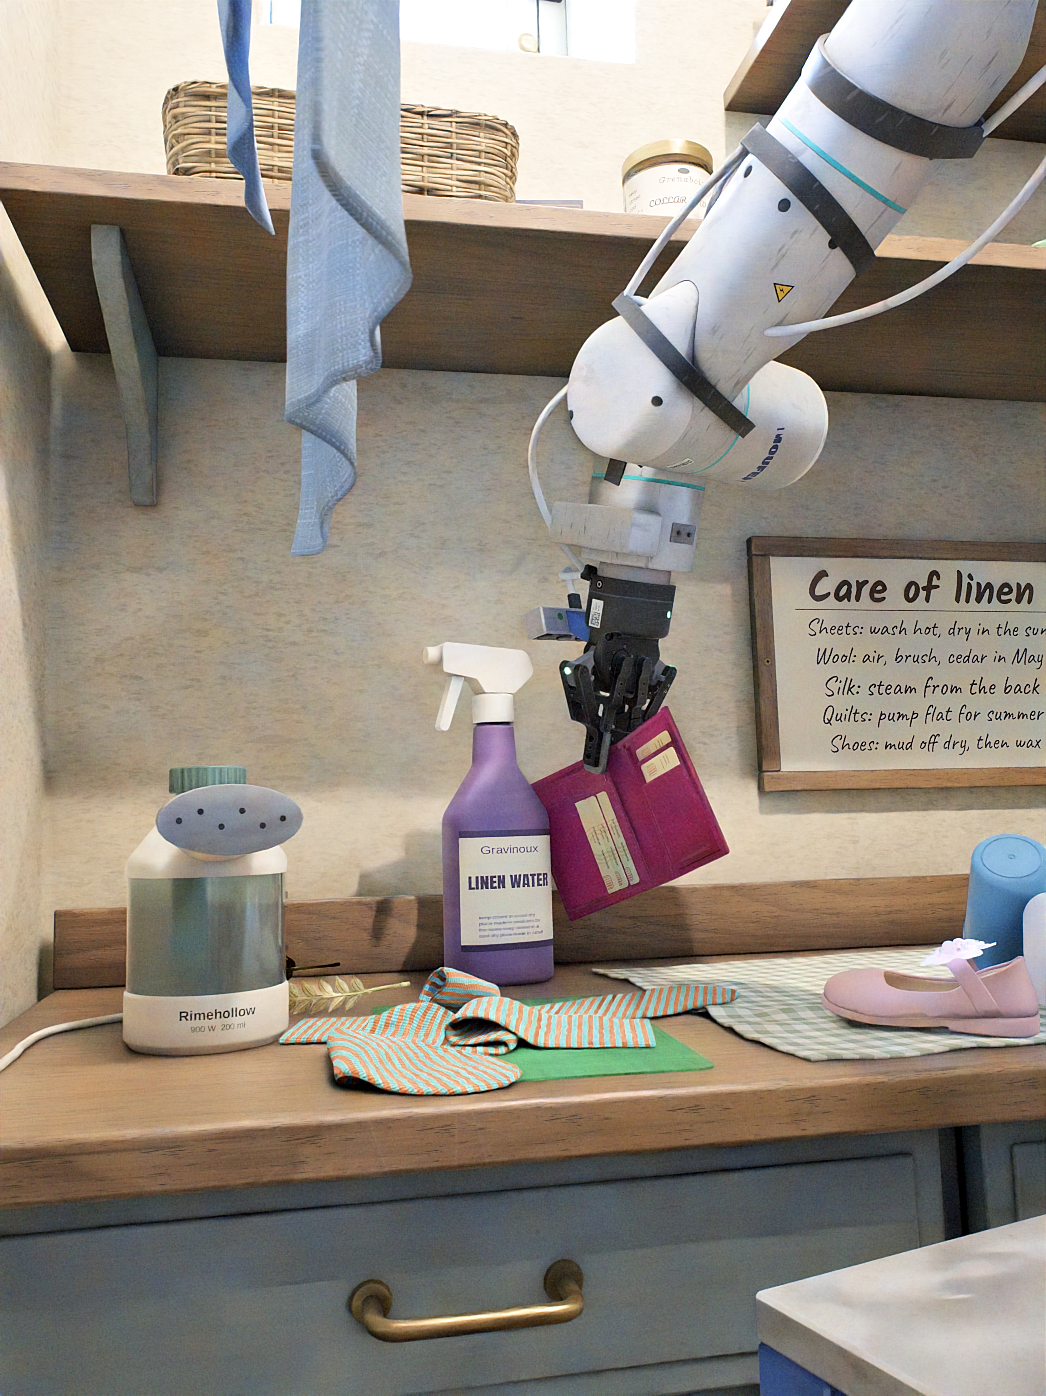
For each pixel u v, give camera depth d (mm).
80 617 1047
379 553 1108
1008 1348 331
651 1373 586
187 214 836
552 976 960
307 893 1057
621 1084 578
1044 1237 416
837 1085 583
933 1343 335
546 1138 551
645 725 956
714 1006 764
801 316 731
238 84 347
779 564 1179
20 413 942
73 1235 538
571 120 1203
